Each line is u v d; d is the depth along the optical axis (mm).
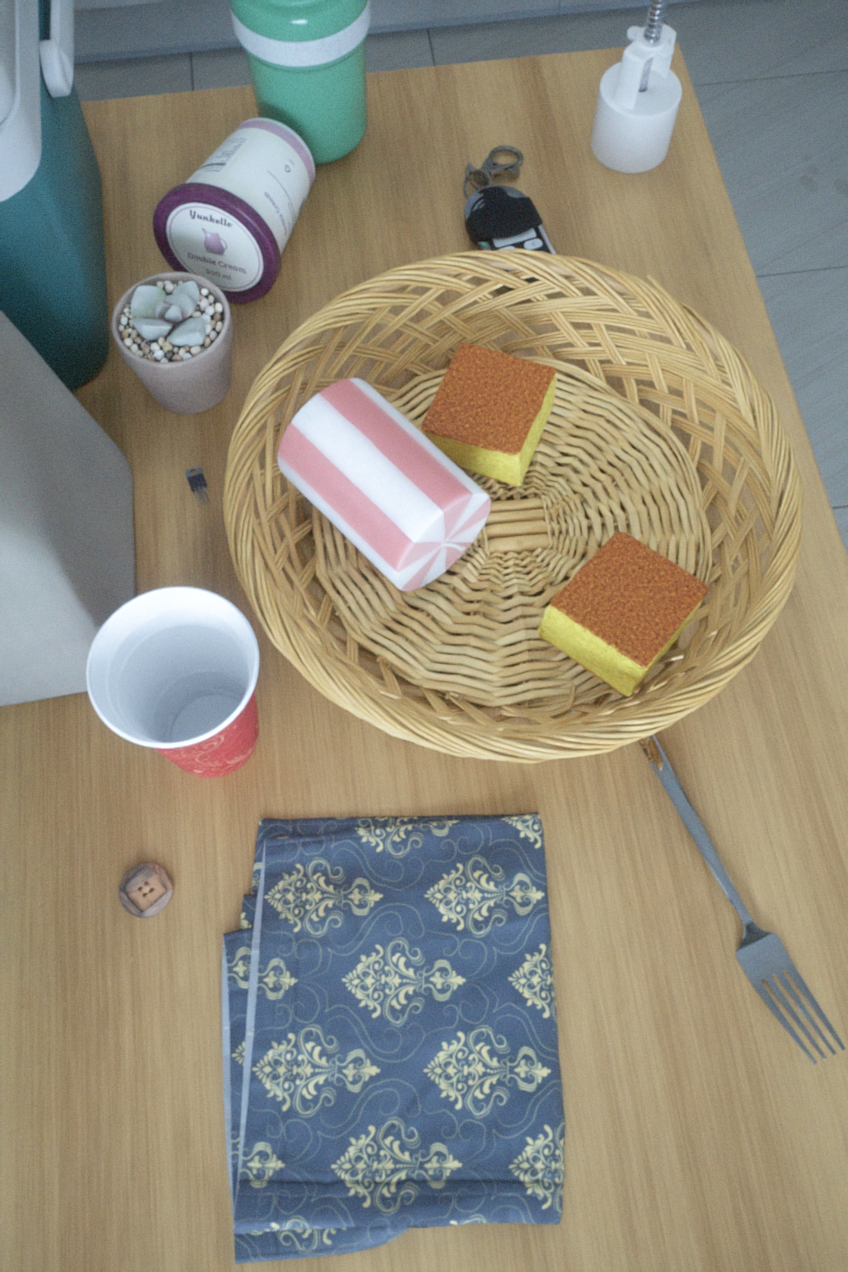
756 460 628
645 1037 552
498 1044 542
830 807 598
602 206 770
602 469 664
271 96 728
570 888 582
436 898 572
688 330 644
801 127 2022
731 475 682
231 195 668
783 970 565
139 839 593
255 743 604
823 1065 546
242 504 599
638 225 763
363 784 605
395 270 656
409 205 771
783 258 1900
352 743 614
